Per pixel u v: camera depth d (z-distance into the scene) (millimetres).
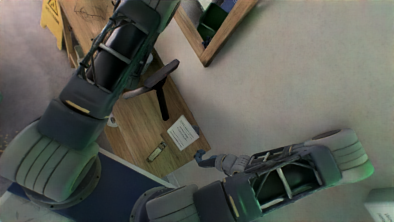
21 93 1467
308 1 477
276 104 636
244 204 378
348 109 484
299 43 524
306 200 663
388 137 442
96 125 351
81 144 345
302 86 553
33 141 329
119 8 363
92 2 1061
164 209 375
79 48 1460
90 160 375
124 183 543
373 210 452
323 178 392
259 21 591
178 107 997
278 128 659
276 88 618
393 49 392
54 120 333
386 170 464
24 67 1549
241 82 719
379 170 475
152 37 401
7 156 315
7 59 1526
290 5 511
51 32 1755
